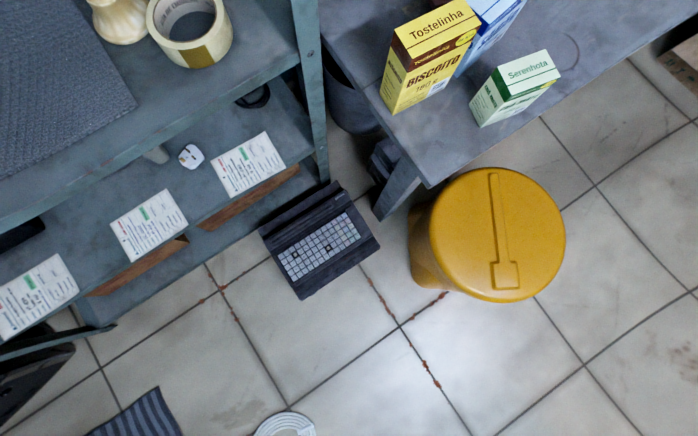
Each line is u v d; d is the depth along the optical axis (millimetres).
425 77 544
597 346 1327
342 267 1183
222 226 1280
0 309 835
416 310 1336
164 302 1322
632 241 1405
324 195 1229
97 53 526
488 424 1268
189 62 510
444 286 1211
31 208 487
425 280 1250
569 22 668
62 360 1226
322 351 1302
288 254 1149
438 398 1281
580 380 1303
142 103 513
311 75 605
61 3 539
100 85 517
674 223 1422
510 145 1469
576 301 1356
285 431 1249
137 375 1272
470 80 641
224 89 520
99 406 1252
